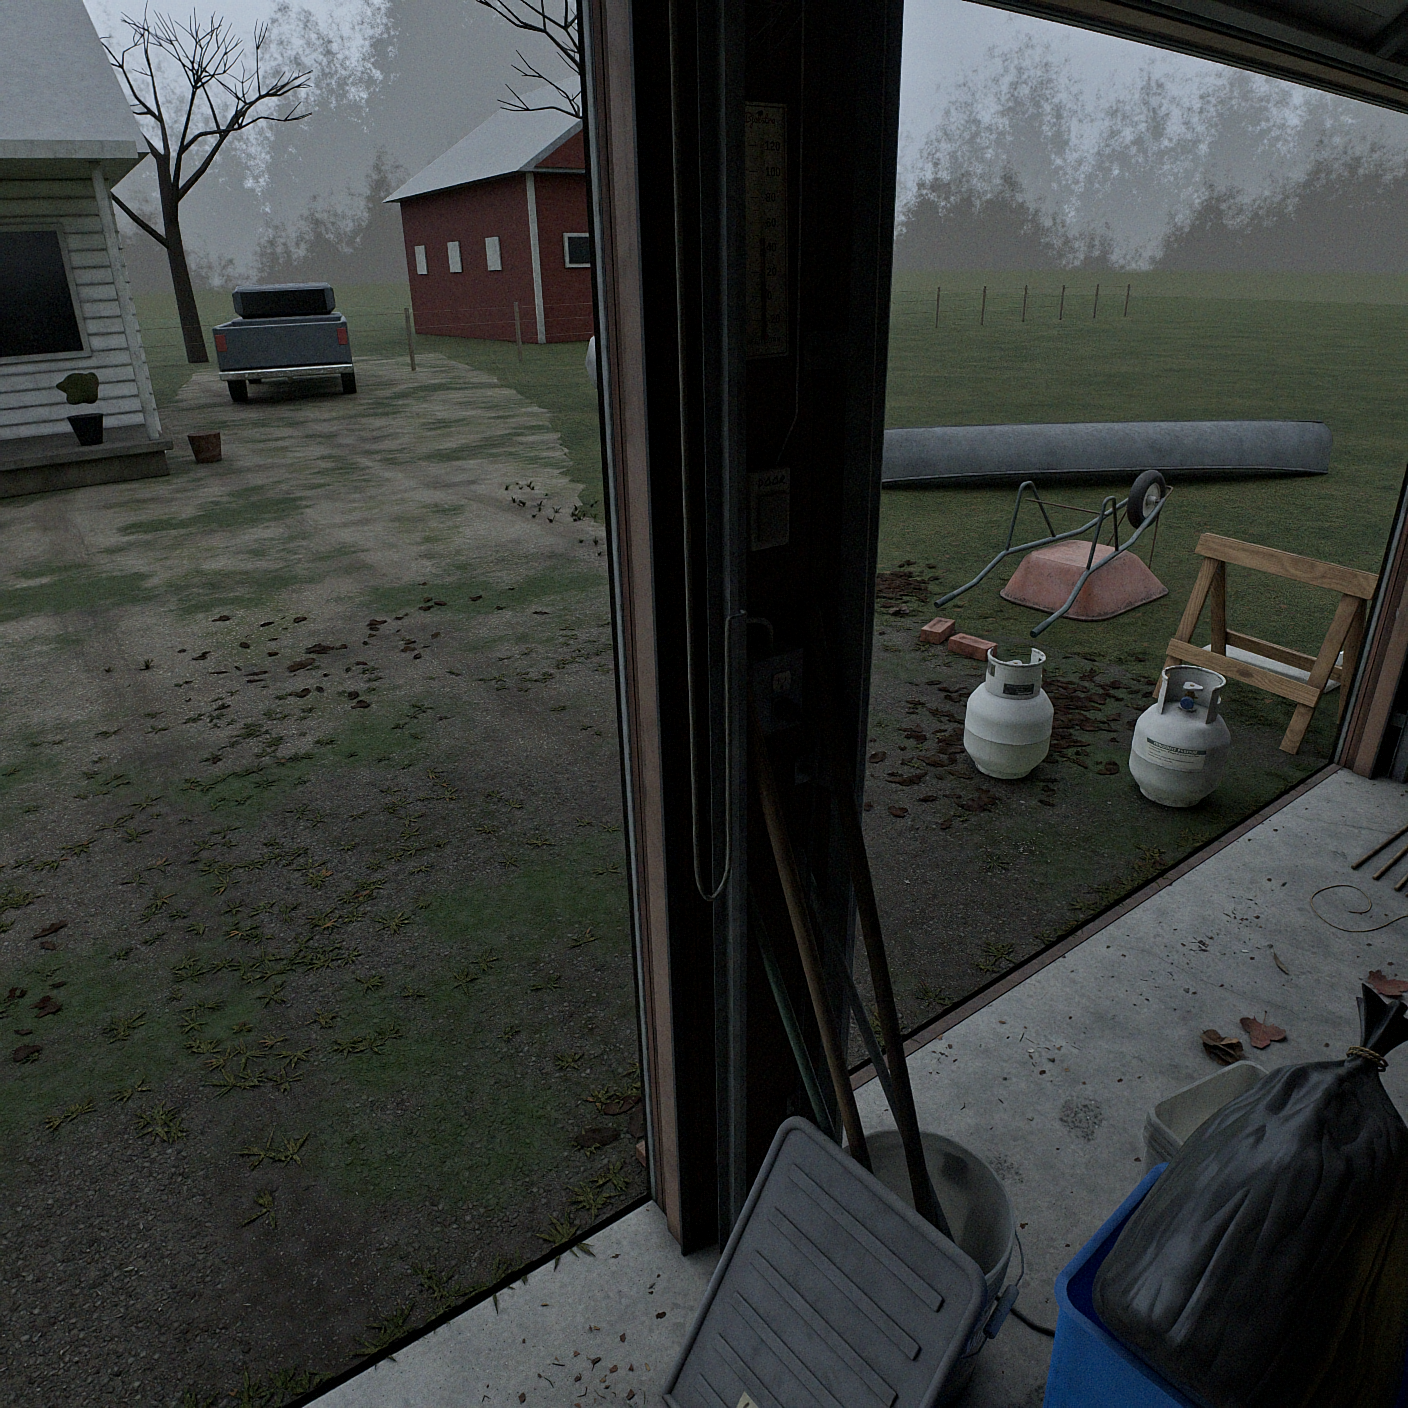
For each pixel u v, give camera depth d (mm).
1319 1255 914
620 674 1447
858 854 1468
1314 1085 1045
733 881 1407
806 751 1560
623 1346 1650
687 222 1129
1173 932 2667
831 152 1215
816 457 1368
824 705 1440
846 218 1263
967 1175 1601
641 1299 1730
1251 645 4067
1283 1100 1040
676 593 1301
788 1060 1821
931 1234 1318
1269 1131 1003
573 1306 1719
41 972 2584
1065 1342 1130
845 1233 1414
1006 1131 2061
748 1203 1534
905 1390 1293
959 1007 2415
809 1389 1385
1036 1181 1941
